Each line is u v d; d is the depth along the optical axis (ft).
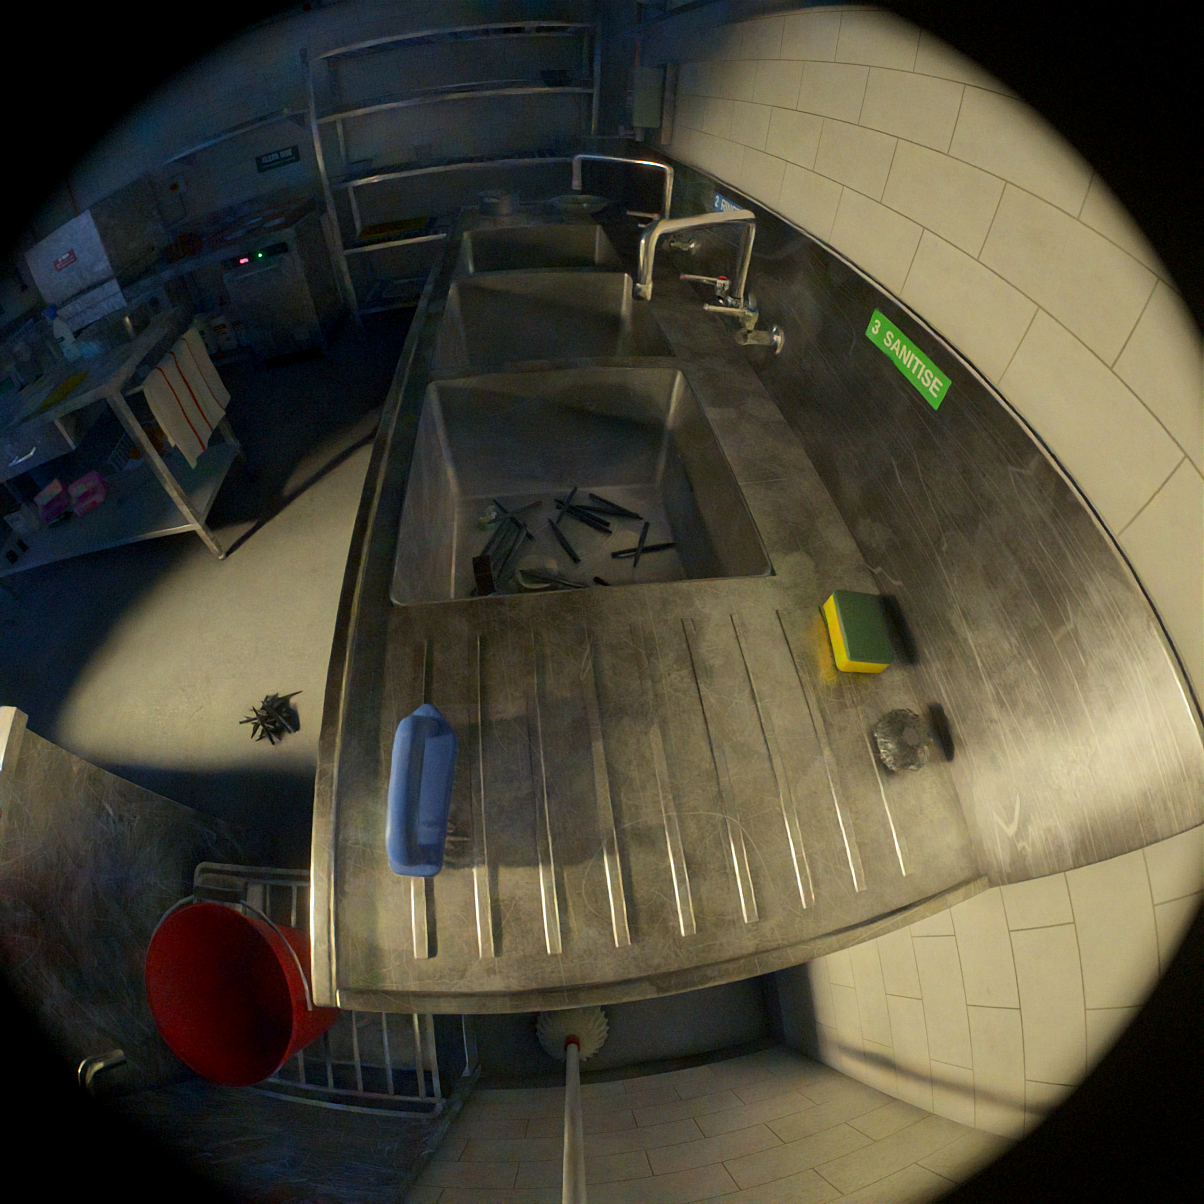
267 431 7.241
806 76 1.463
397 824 1.175
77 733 4.287
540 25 4.173
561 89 5.220
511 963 1.229
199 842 2.862
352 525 6.033
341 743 1.546
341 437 7.044
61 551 4.918
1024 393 1.095
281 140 5.836
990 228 0.982
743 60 1.885
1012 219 0.879
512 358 4.388
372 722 1.615
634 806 1.491
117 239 5.078
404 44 4.654
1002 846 1.220
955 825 1.412
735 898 1.333
